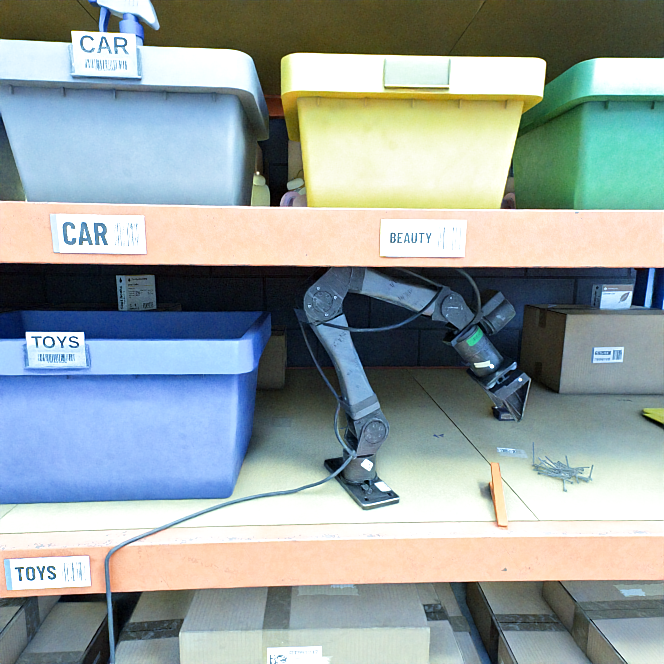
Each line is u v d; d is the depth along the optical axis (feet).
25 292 6.103
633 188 2.424
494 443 3.495
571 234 2.086
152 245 2.005
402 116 2.274
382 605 2.907
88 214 1.970
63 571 2.251
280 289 6.257
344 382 2.645
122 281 4.461
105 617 3.657
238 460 2.834
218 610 2.856
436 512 2.545
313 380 5.212
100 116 2.214
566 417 4.087
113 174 2.288
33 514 2.513
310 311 2.467
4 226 1.963
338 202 2.377
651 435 3.703
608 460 3.234
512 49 4.001
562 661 3.254
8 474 2.557
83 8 3.426
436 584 4.149
